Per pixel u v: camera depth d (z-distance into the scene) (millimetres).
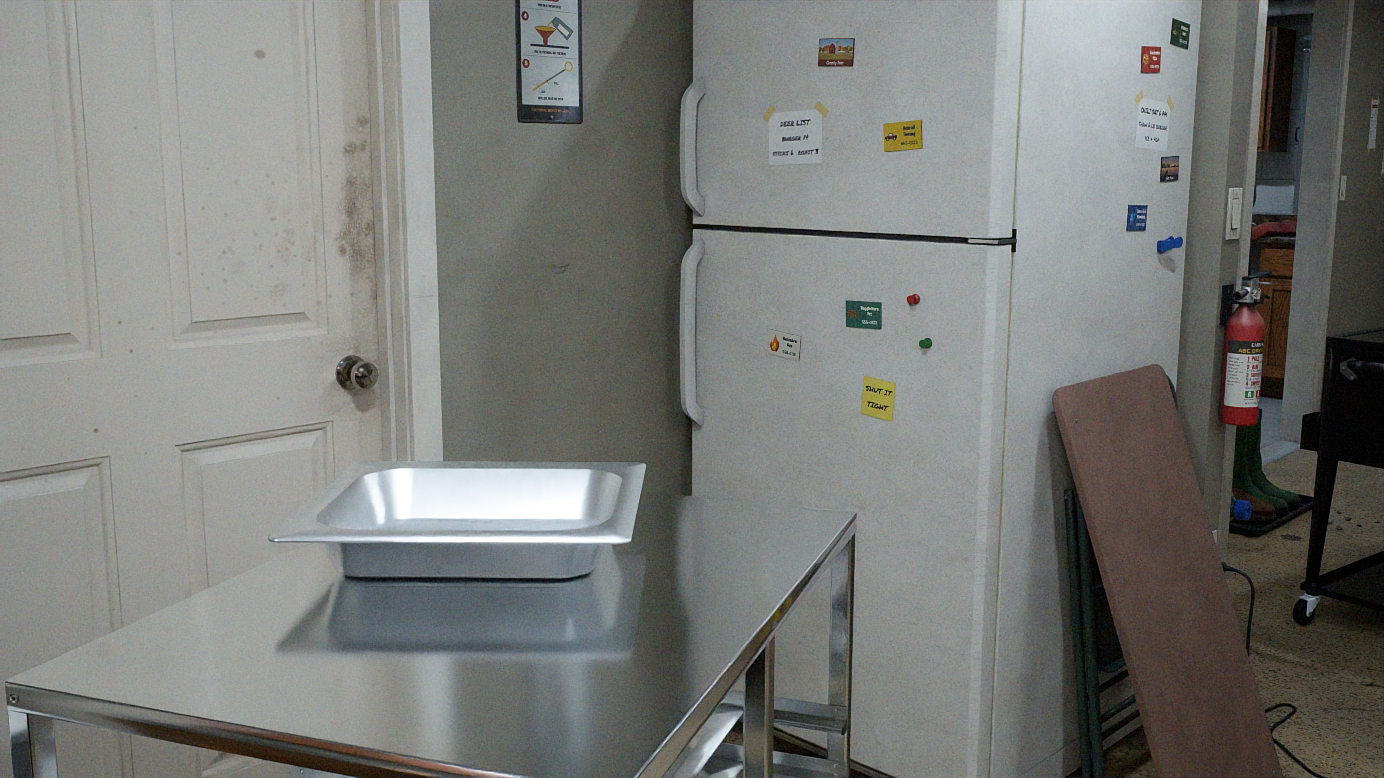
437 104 2326
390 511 1476
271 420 2242
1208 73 2773
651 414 2816
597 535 1226
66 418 1992
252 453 2231
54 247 1952
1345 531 4531
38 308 1945
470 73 2370
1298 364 5927
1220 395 2864
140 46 2006
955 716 2388
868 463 2466
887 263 2379
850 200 2424
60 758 2049
